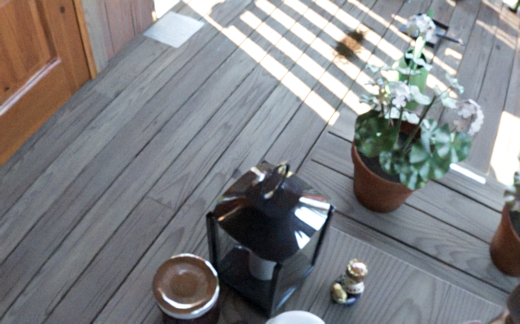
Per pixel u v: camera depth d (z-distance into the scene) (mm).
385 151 779
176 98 1856
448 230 955
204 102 1849
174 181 1626
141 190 1598
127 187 1602
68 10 1591
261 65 1989
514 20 2372
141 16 2044
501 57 2149
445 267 905
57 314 1316
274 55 2031
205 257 659
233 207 512
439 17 2301
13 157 1650
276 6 2252
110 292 1375
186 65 1971
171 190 1604
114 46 1971
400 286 644
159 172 1645
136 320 598
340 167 1041
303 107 1858
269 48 2058
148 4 2048
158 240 1491
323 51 2065
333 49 2078
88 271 1410
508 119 1893
